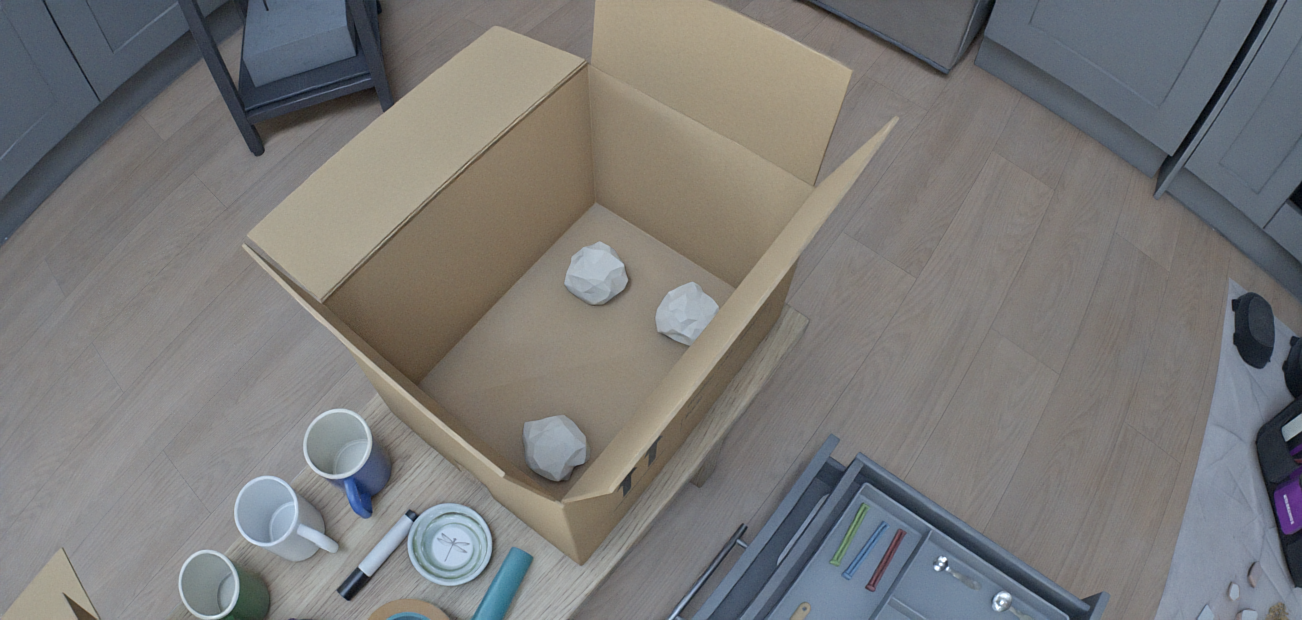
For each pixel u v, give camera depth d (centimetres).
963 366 142.2
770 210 83.0
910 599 105.6
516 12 198.3
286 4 166.3
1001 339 145.2
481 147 77.7
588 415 90.3
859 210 162.4
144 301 151.1
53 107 153.0
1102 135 172.7
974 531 104.7
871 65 187.4
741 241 90.8
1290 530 107.6
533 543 82.4
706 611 106.0
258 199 165.8
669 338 95.6
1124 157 171.5
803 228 60.3
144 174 171.6
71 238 161.2
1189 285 151.4
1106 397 137.1
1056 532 122.8
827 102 68.1
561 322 96.9
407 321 82.9
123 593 115.5
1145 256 156.0
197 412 137.2
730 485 131.0
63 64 149.2
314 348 145.4
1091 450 131.1
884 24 181.9
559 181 94.9
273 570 79.4
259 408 138.2
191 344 145.5
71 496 125.3
